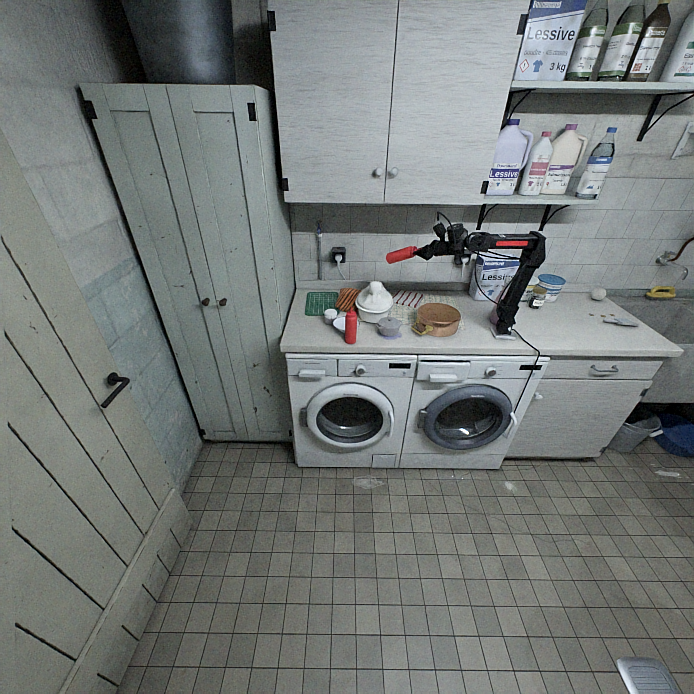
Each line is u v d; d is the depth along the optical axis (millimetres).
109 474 1088
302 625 1346
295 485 1860
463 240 1265
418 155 1302
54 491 892
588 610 1398
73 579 968
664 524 1701
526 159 1498
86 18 1107
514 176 1501
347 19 1081
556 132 1529
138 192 1227
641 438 1973
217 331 1566
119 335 1286
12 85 864
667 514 1745
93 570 1041
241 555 1559
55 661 922
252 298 1474
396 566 1528
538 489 1856
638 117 1494
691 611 1399
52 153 984
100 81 1175
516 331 1513
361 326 1583
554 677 1228
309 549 1584
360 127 1250
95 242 1160
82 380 963
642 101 1460
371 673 1231
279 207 1480
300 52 1129
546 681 1219
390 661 1259
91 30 1131
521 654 1280
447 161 1313
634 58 1284
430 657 1270
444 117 1231
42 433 849
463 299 1835
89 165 1126
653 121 1502
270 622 1353
